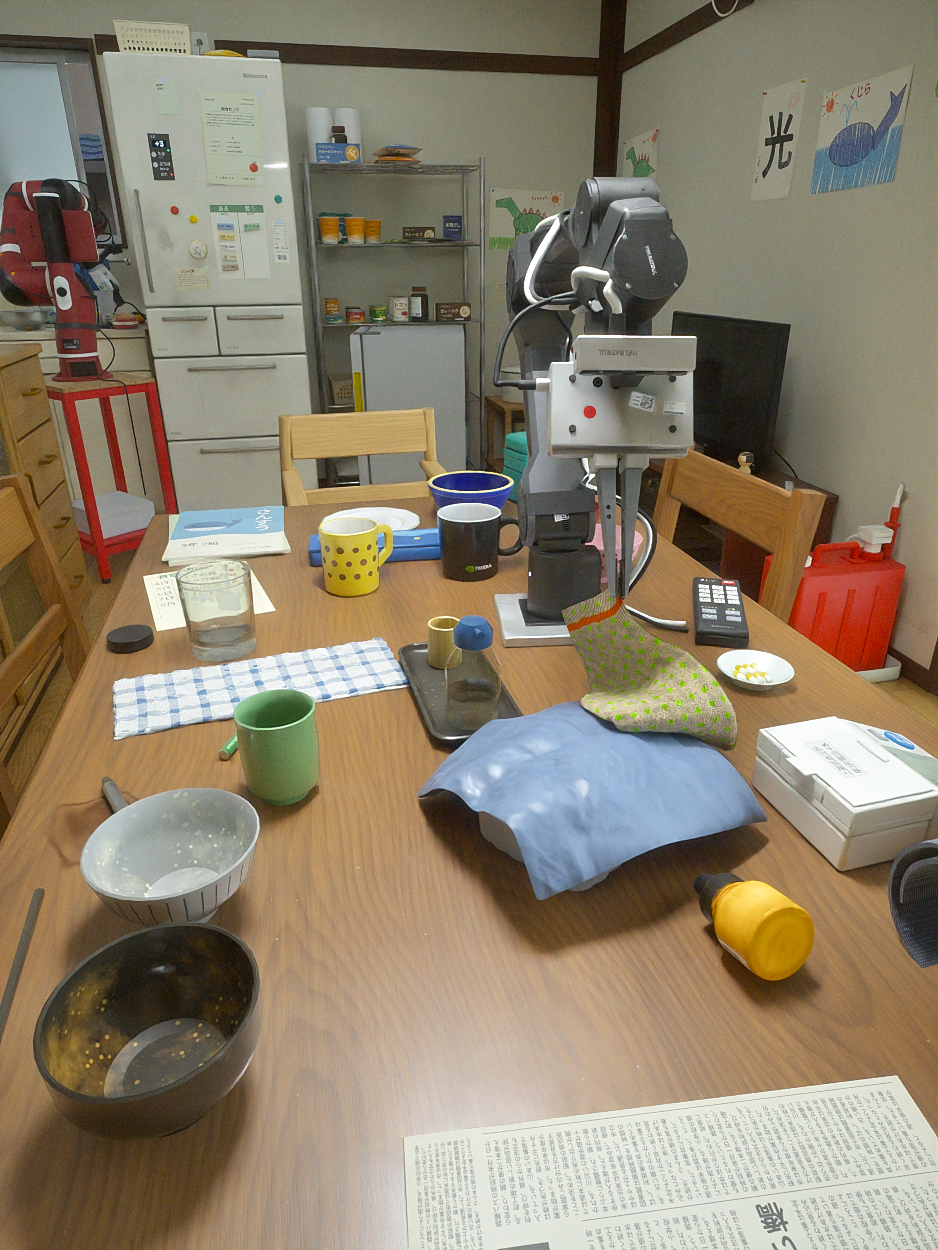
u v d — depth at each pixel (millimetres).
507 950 527
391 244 3526
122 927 547
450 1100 433
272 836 633
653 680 681
